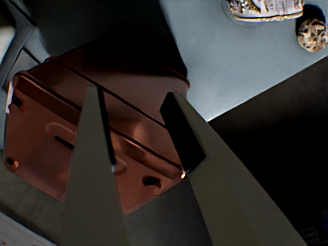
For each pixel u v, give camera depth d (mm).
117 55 194
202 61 256
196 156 61
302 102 1154
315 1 175
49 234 452
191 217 1001
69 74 128
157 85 200
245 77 260
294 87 1103
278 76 250
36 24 245
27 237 398
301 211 1762
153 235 739
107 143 52
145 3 218
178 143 71
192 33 235
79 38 256
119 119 129
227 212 51
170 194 970
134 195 147
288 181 1638
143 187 139
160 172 127
